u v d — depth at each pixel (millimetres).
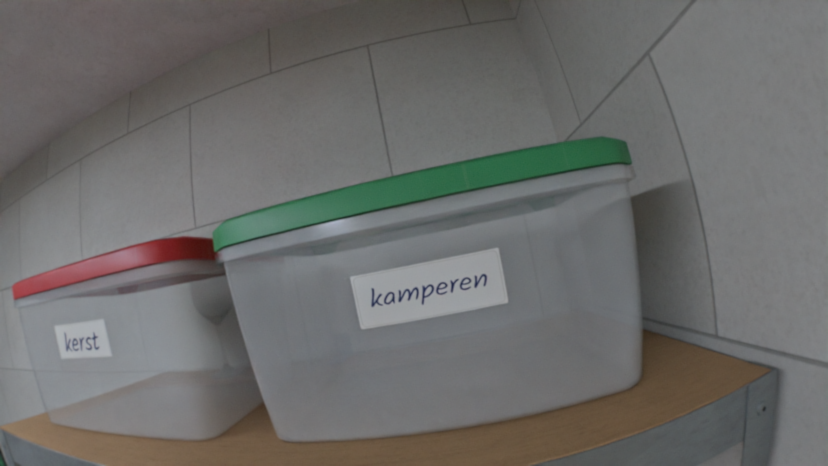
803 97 131
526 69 652
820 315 140
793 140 151
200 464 237
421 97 668
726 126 219
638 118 355
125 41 579
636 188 398
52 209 767
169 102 734
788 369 170
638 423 190
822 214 135
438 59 671
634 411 208
